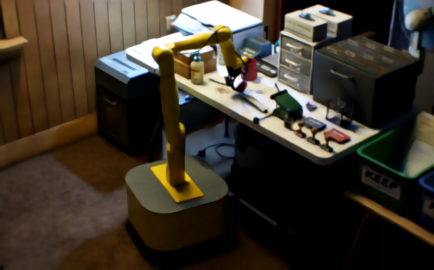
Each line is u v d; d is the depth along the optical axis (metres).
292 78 3.594
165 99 3.378
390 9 5.793
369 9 5.565
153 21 4.661
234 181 4.238
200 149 4.473
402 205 3.011
